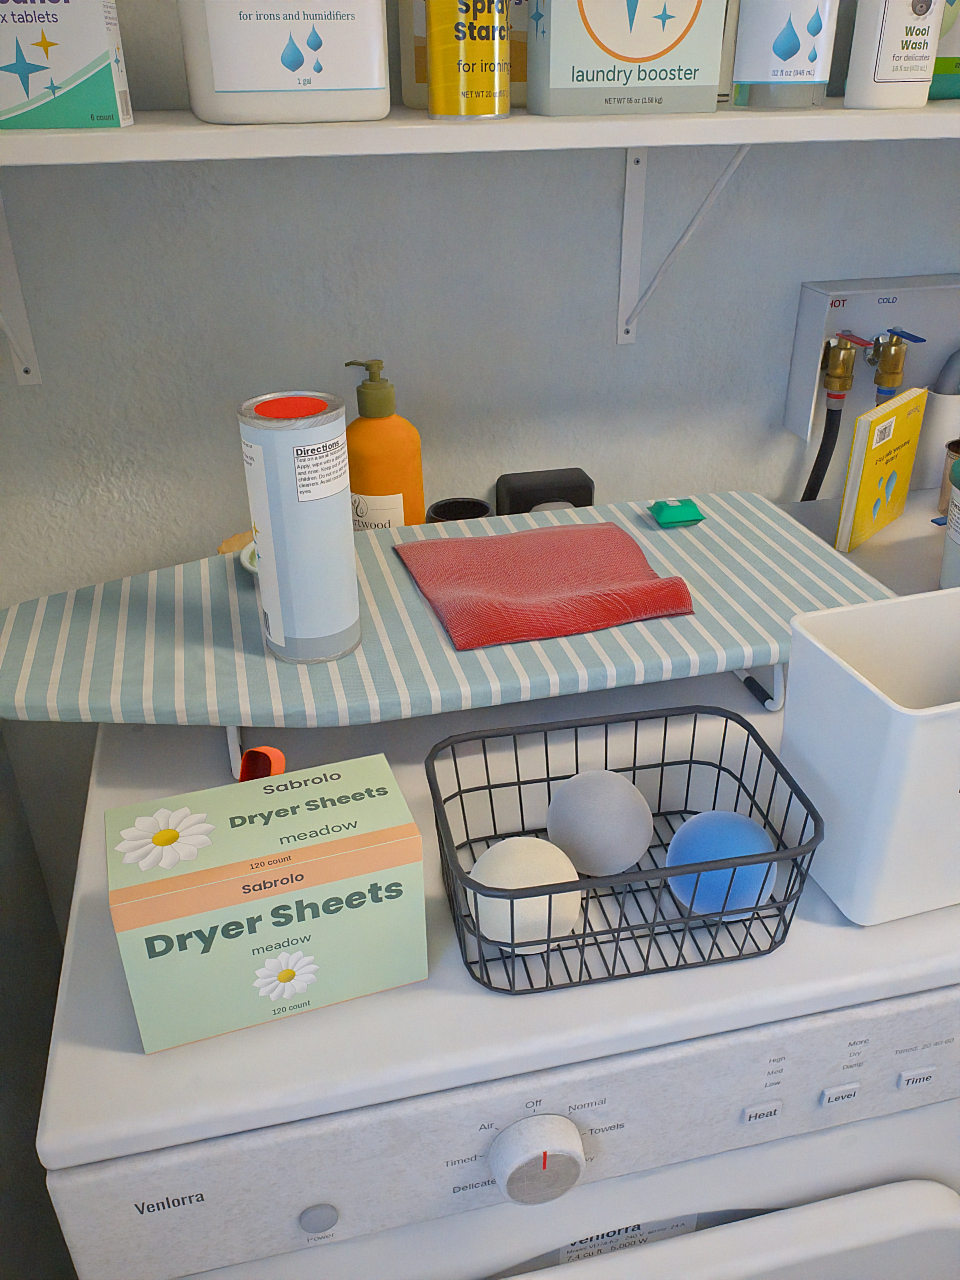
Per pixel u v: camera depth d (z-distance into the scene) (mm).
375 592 878
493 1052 585
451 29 788
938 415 1348
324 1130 578
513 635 793
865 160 1220
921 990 646
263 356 1170
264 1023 602
